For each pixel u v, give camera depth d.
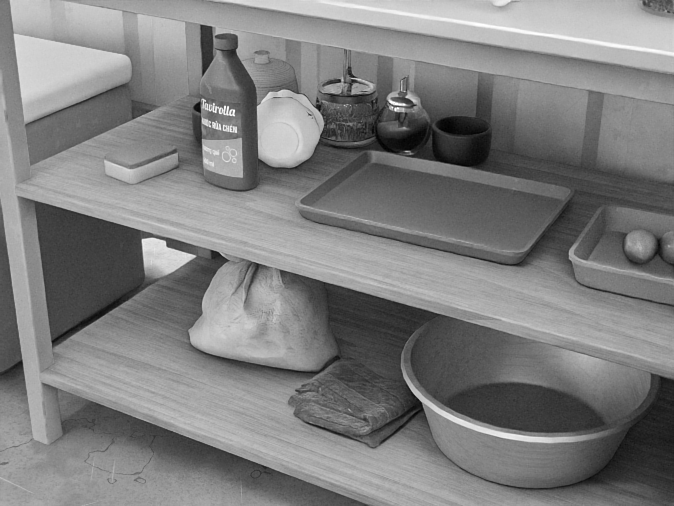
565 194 1.568
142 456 1.806
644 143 1.752
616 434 1.484
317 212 1.494
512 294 1.338
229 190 1.611
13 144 1.602
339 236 1.478
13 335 1.912
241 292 1.715
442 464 1.564
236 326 1.707
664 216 1.450
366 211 1.542
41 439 1.831
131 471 1.771
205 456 1.807
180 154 1.735
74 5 2.271
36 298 1.720
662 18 1.164
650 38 1.096
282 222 1.515
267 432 1.629
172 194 1.597
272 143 1.645
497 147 1.910
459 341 1.712
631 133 1.756
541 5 1.209
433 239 1.432
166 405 1.688
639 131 1.749
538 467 1.479
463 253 1.424
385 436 1.608
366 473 1.545
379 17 1.196
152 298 1.985
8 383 1.993
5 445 1.829
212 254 2.122
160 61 2.184
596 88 1.123
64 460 1.795
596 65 1.114
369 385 1.686
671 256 1.385
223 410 1.678
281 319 1.710
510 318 1.287
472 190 1.610
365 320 1.921
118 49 2.227
